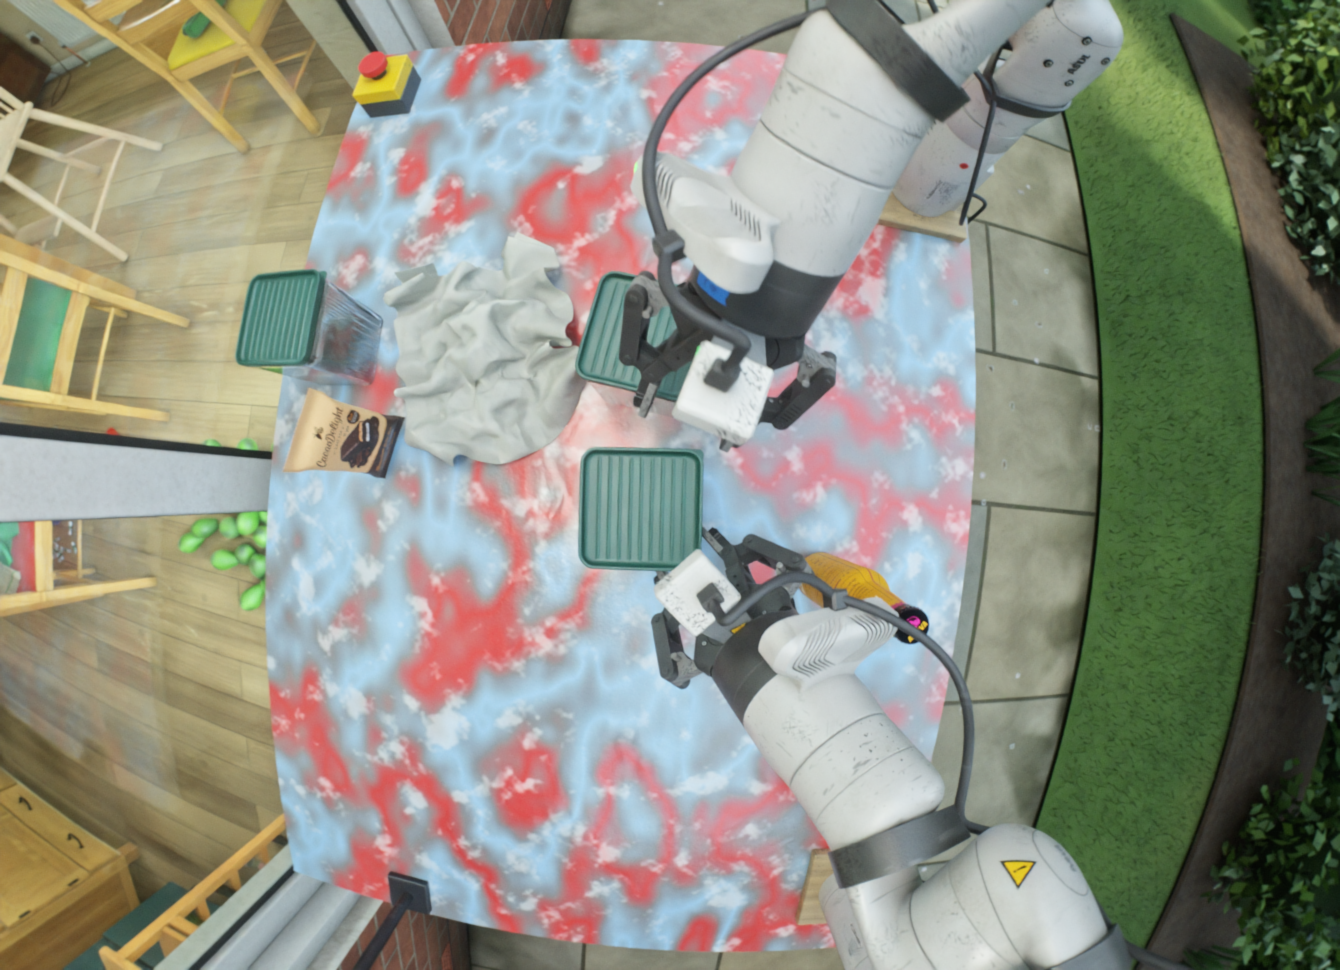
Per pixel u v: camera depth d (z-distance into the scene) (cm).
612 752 53.4
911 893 18.3
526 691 53.6
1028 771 125.8
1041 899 12.7
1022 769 125.9
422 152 55.9
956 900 15.2
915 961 14.6
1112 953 10.5
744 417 21.9
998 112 34.3
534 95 56.3
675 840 53.0
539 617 53.9
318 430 39.1
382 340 55.0
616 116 56.2
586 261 55.4
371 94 51.2
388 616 53.8
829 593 25.9
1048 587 128.0
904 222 54.2
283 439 54.5
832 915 45.9
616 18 134.2
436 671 53.6
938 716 53.6
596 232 55.5
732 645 30.3
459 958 114.5
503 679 53.7
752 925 52.5
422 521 54.3
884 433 54.8
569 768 53.3
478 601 54.0
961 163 42.8
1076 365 130.5
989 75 31.4
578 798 53.2
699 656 34.1
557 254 55.4
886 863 18.0
